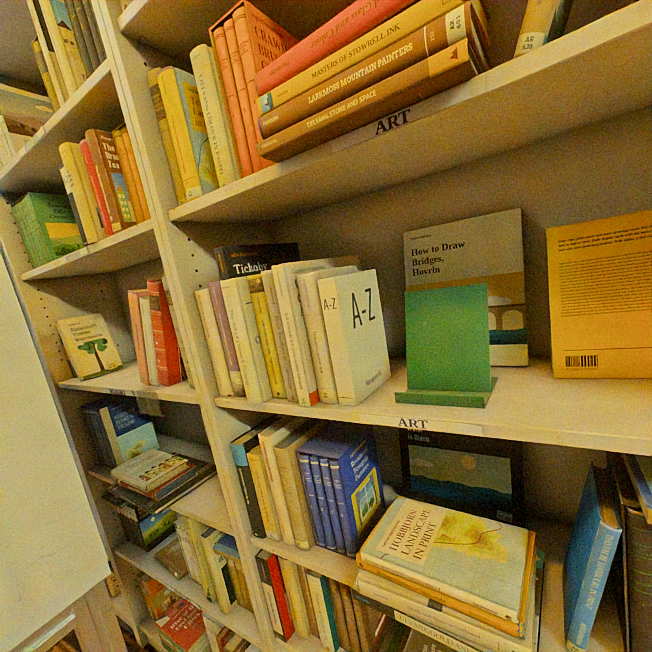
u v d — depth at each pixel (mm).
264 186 490
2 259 502
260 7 545
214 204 540
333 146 405
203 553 933
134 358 1319
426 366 515
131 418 1162
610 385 429
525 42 307
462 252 579
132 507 1156
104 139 697
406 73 313
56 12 677
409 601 482
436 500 709
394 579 503
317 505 641
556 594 503
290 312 502
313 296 496
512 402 430
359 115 355
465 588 443
